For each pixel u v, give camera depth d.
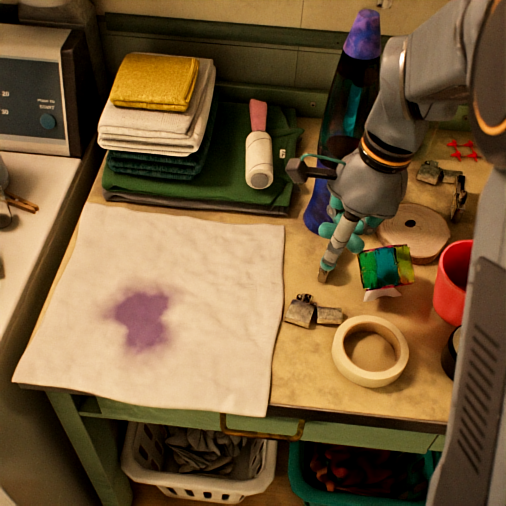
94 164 1.130
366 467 1.333
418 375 0.805
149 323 0.843
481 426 0.300
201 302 0.870
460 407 0.331
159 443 1.450
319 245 0.955
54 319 0.839
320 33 1.051
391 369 0.783
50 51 0.965
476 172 1.086
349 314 0.868
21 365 0.790
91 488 1.340
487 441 0.292
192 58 0.996
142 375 0.787
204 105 0.977
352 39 0.728
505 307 0.279
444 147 1.131
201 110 0.966
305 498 1.194
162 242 0.945
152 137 0.915
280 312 0.860
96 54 1.088
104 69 1.143
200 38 1.089
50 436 1.038
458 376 0.339
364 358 0.820
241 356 0.812
